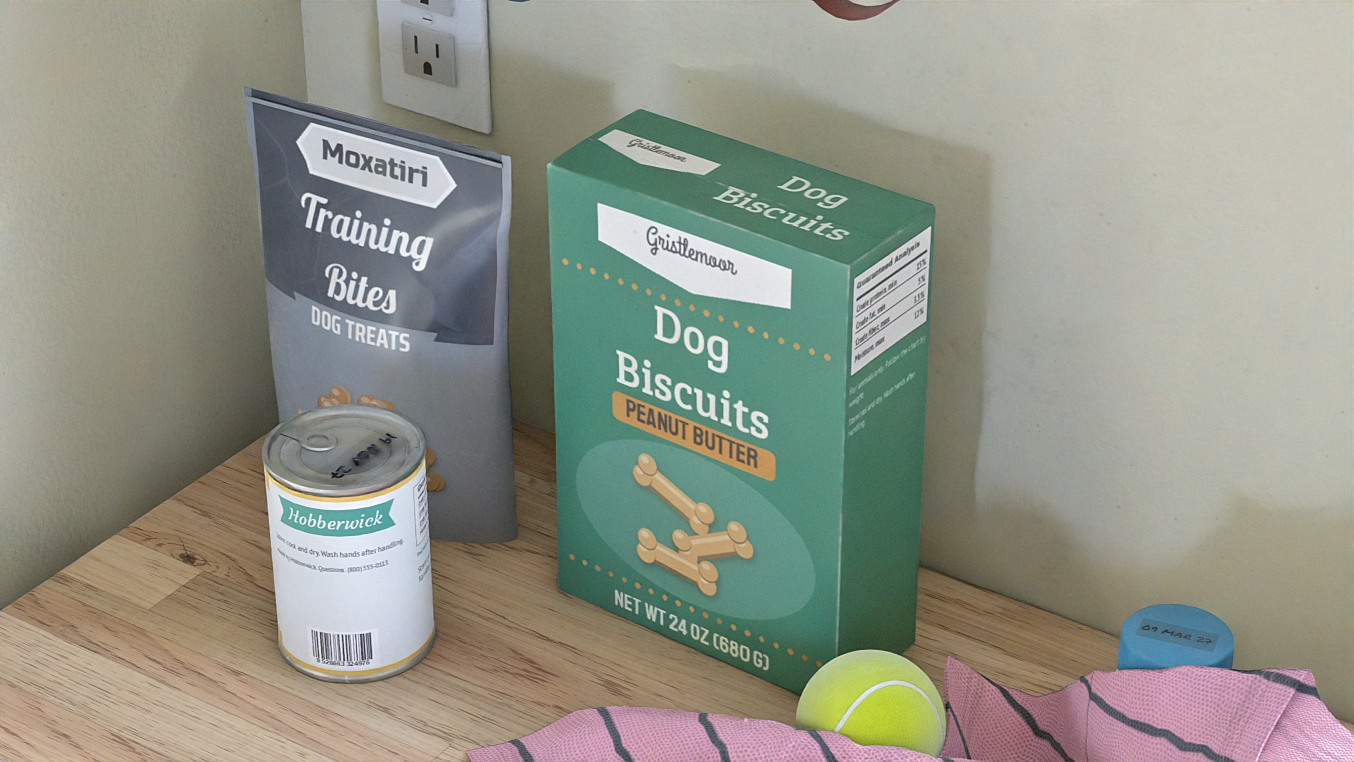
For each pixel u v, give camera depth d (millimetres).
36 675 1382
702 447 1337
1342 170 1238
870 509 1324
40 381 1460
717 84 1410
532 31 1463
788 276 1261
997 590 1448
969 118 1335
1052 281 1348
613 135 1343
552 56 1462
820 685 1280
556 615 1423
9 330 1431
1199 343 1317
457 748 1334
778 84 1389
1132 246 1315
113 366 1504
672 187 1299
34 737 1342
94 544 1532
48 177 1423
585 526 1410
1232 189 1272
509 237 1534
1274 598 1354
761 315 1280
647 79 1434
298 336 1465
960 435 1419
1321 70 1223
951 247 1372
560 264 1345
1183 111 1269
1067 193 1322
